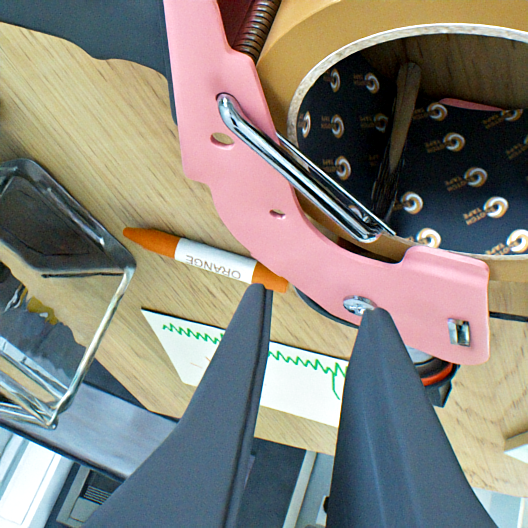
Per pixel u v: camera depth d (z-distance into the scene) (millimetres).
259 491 821
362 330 87
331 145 195
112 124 311
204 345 453
